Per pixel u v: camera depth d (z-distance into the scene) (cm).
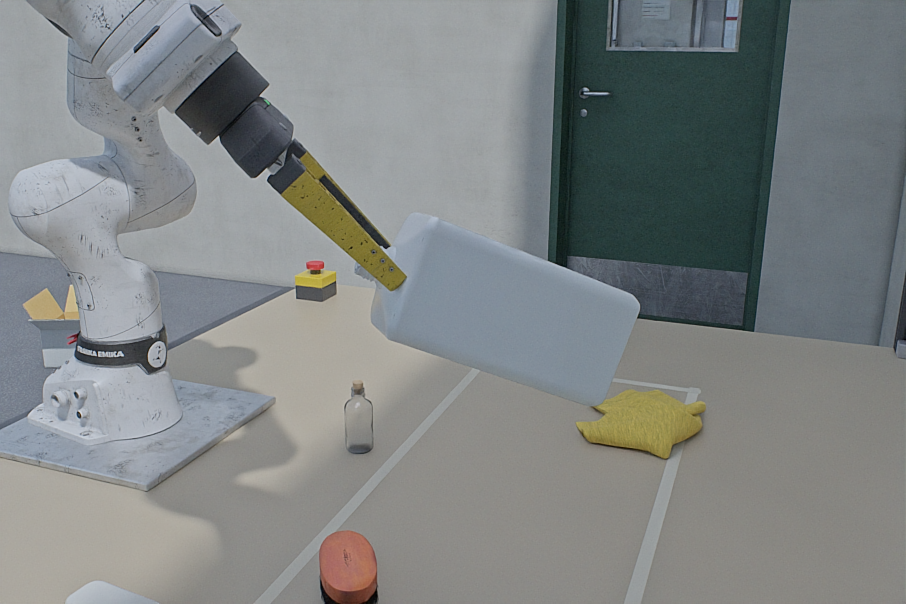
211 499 106.3
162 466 112.1
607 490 109.2
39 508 103.8
